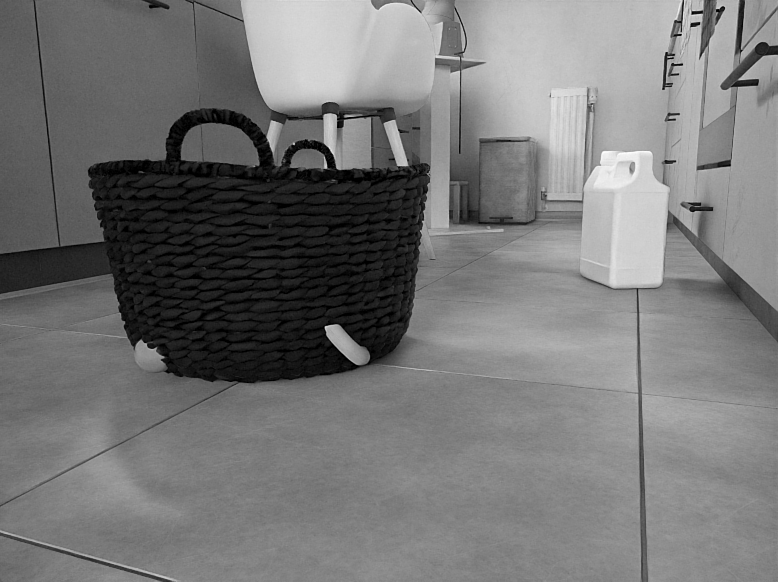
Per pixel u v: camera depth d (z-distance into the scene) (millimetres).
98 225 1420
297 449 552
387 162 3053
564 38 3350
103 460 533
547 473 503
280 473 507
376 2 3694
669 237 2488
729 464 516
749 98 851
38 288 1355
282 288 683
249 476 502
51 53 1282
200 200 648
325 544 407
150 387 722
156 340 721
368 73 1601
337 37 1532
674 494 468
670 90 3055
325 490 478
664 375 750
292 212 655
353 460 529
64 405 666
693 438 568
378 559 391
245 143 1936
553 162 3380
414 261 821
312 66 1550
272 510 450
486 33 3494
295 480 495
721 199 1063
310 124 2314
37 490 482
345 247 693
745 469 507
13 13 1200
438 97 2752
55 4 1284
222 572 379
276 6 1530
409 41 1633
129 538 416
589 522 431
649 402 660
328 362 737
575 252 2009
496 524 429
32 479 500
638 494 468
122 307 779
